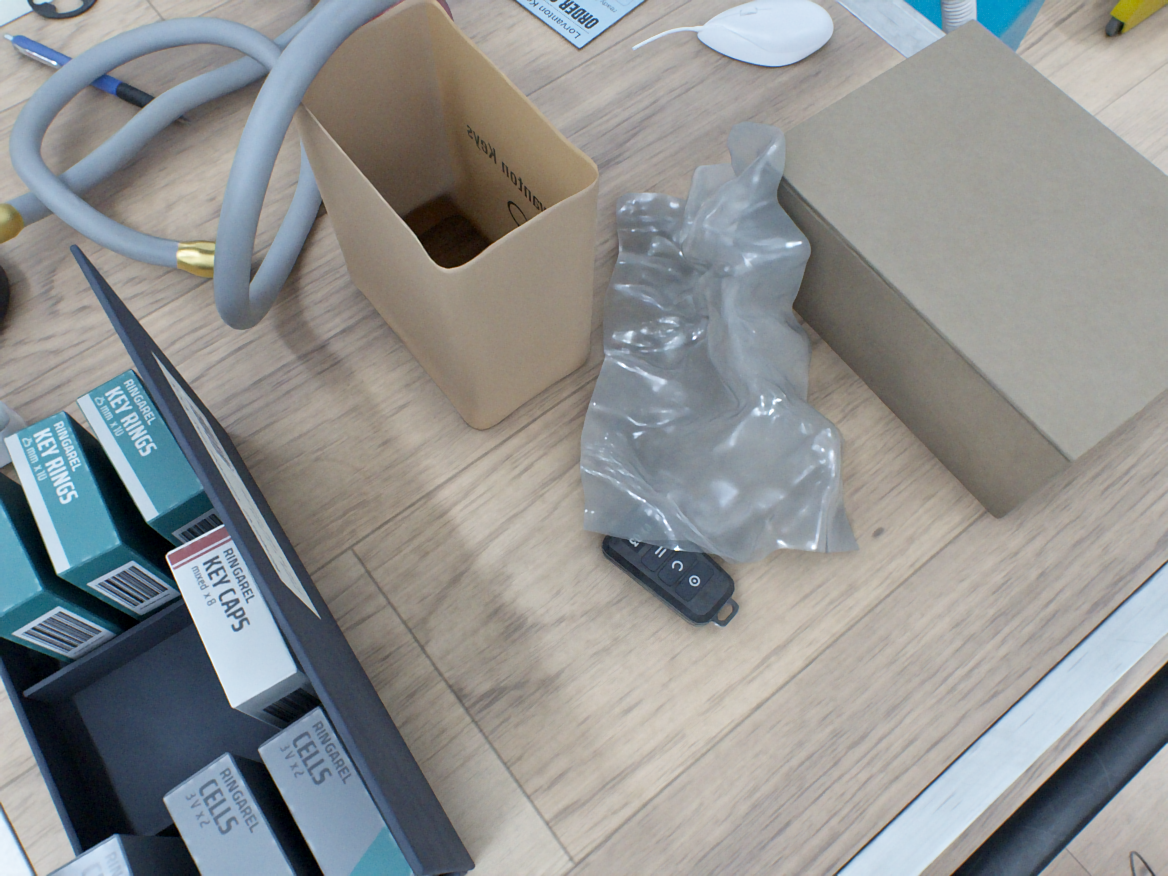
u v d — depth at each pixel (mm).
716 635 451
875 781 425
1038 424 412
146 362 330
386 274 448
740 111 586
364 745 287
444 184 527
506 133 431
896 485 484
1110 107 1665
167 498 379
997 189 464
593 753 428
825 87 595
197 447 325
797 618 455
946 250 449
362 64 423
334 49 391
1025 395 418
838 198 461
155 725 428
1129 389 419
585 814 418
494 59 602
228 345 514
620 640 450
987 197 462
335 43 389
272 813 344
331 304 525
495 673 443
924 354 451
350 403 500
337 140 449
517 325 426
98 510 377
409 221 531
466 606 456
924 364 455
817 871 410
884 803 421
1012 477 447
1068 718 438
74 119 577
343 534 470
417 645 448
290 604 316
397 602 456
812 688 442
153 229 544
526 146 421
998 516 474
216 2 619
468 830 415
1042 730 435
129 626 440
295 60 377
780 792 423
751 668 445
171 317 520
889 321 459
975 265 446
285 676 351
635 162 569
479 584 460
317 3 603
